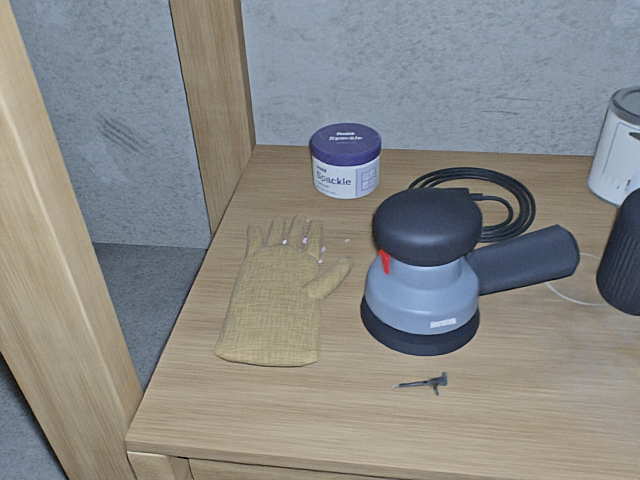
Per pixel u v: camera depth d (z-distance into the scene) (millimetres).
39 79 958
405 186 811
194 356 579
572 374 547
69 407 516
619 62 827
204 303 638
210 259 697
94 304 451
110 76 939
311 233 709
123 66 926
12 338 467
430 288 551
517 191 788
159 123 980
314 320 592
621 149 720
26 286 427
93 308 450
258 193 808
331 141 773
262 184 826
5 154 357
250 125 897
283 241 720
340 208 773
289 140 969
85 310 439
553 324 598
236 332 578
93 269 447
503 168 841
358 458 486
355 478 528
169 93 944
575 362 558
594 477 466
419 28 833
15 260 412
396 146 951
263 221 755
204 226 1103
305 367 563
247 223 753
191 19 796
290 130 957
